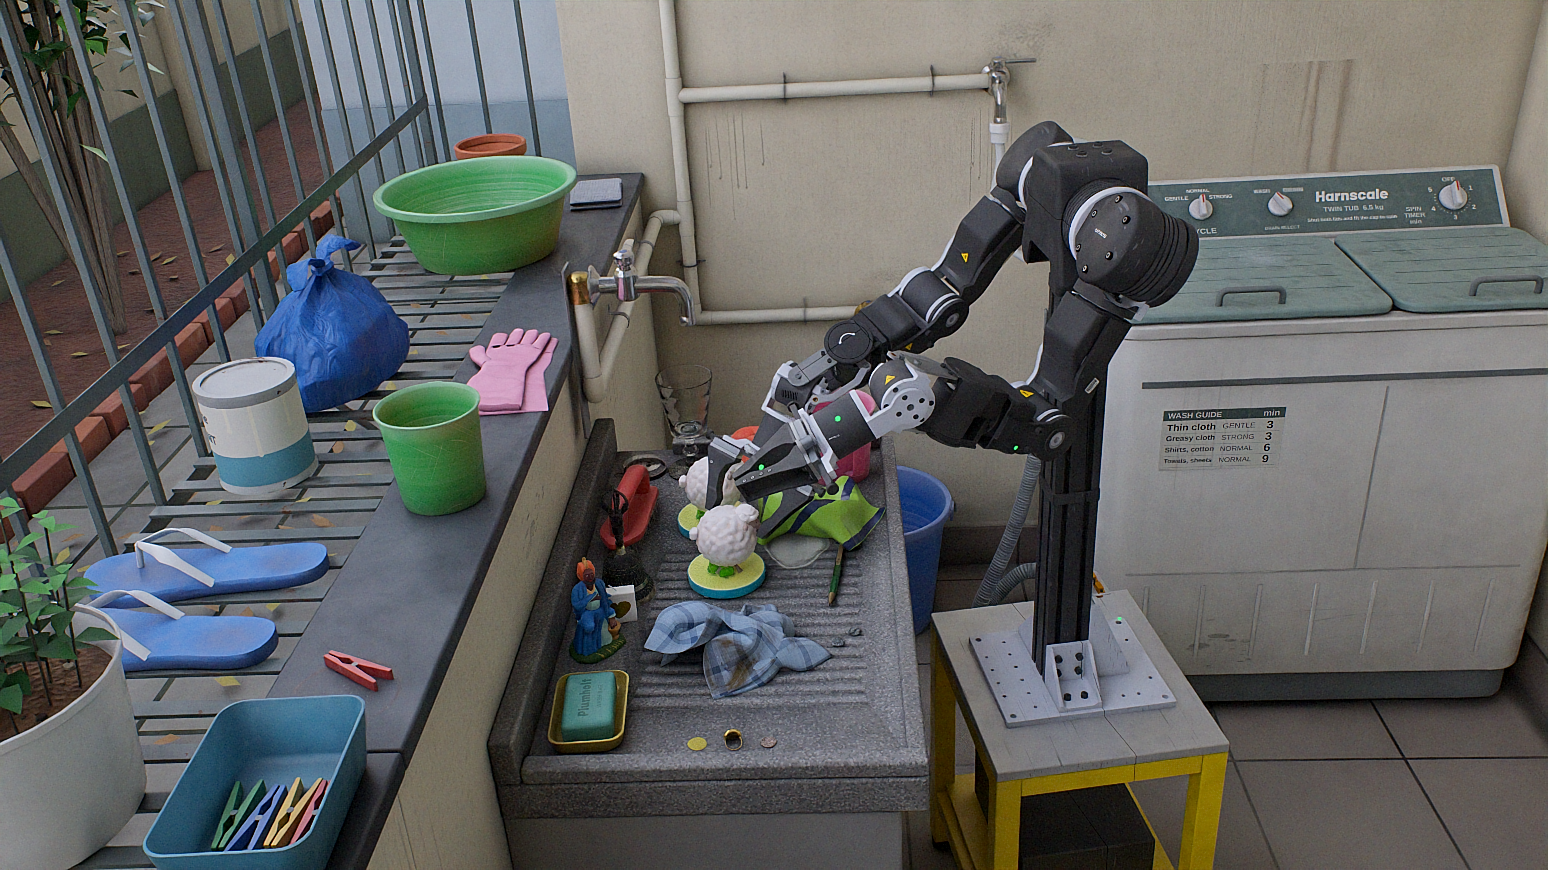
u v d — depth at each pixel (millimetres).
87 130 4177
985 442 1430
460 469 1411
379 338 1709
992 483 2885
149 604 1246
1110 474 2256
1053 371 1465
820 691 1517
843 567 1742
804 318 2679
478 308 1977
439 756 1225
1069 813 1935
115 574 1331
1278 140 2508
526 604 1572
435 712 1217
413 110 2433
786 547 1790
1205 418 2187
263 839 997
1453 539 2283
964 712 1864
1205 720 1772
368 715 1133
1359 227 2417
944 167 2553
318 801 1025
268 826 1006
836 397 1653
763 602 1681
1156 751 1723
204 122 1643
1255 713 2482
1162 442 2211
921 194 2580
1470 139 2497
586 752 1442
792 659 1545
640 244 2435
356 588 1310
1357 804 2264
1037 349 2729
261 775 1069
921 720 1444
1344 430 2190
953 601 2854
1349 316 2105
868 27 2432
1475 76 2442
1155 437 2207
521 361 1763
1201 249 2358
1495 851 2158
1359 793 2286
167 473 3546
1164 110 2488
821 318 2678
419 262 2141
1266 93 2467
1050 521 1726
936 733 2092
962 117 2505
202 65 1657
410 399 1458
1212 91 2469
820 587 1704
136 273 4967
